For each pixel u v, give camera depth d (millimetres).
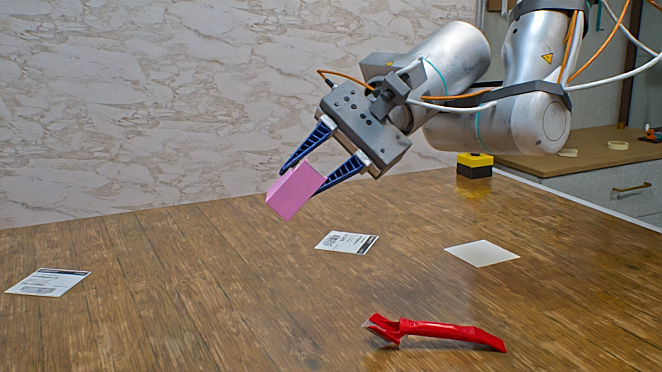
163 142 1469
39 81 1331
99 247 1271
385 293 1063
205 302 1039
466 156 1712
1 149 1334
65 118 1370
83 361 876
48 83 1339
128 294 1070
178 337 935
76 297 1062
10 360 881
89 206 1438
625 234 1306
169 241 1297
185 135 1486
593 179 2263
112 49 1374
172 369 855
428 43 952
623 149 2416
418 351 891
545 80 895
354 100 891
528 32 922
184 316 995
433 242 1276
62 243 1293
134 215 1452
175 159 1491
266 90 1540
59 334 947
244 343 916
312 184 783
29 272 1160
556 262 1176
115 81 1393
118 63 1386
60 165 1390
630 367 847
